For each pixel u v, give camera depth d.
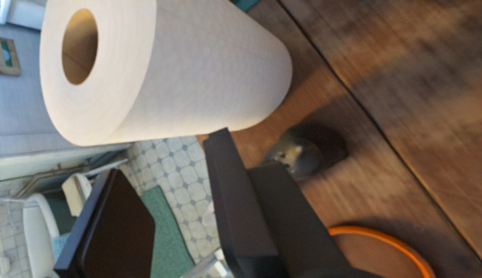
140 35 0.096
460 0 0.153
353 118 0.197
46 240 2.035
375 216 0.192
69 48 0.156
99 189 0.068
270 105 0.222
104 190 0.068
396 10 0.174
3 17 1.341
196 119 0.155
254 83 0.170
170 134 0.167
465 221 0.159
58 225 1.582
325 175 0.215
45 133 1.242
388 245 0.188
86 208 0.063
